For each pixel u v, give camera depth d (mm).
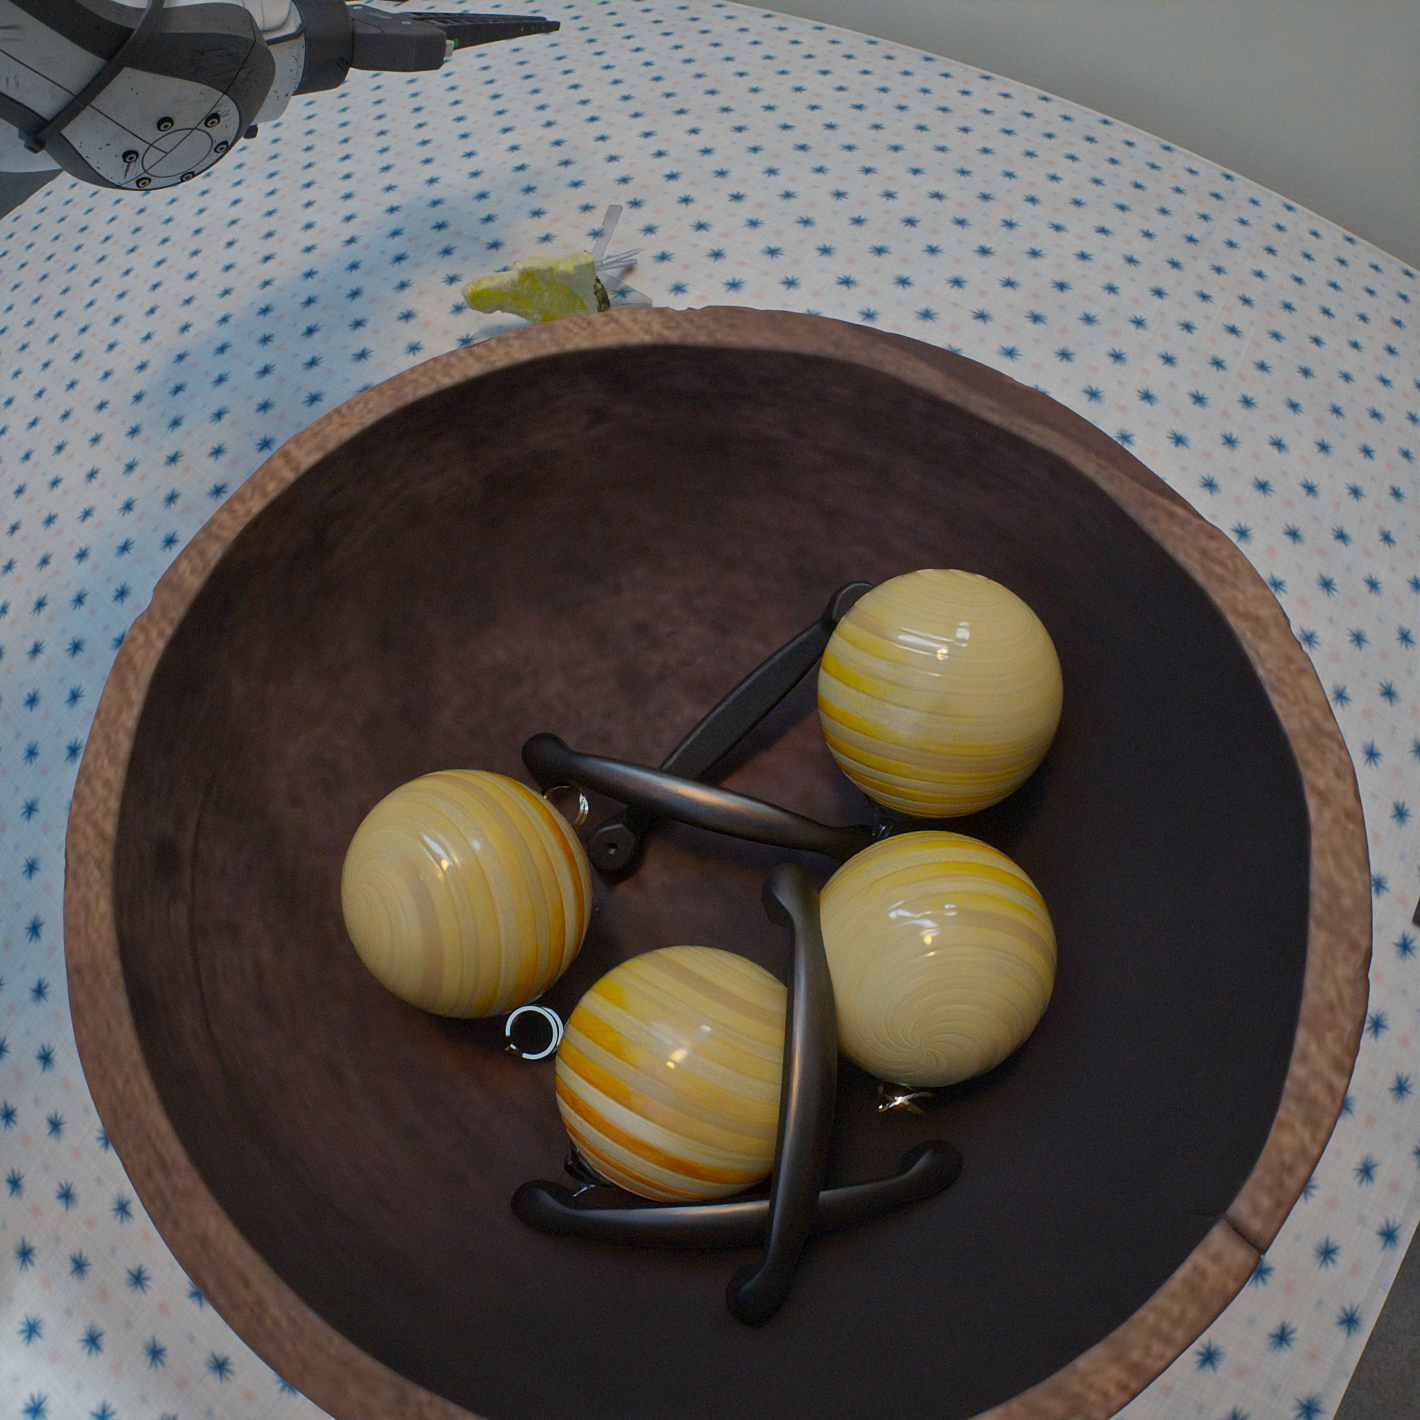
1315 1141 203
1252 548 487
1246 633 276
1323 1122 206
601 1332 265
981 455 341
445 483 372
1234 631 278
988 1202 293
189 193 710
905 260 597
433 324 589
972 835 381
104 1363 321
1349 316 578
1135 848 330
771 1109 277
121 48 261
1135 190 639
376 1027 340
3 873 432
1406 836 410
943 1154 299
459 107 727
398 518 368
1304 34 567
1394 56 539
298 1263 227
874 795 334
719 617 417
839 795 402
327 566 356
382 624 380
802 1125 270
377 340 586
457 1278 270
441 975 293
